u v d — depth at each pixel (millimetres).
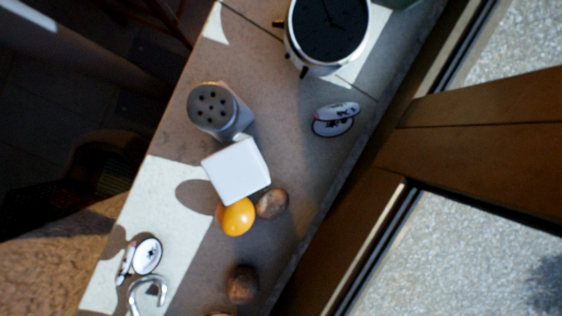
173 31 807
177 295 266
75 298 308
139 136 975
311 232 296
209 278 267
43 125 1017
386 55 244
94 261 376
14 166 1033
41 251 346
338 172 262
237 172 151
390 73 248
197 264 262
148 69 1016
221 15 216
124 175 1023
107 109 1038
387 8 235
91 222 454
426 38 267
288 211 264
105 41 985
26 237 356
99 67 571
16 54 954
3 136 1005
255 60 228
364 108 252
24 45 401
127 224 243
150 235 248
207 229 255
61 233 395
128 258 210
